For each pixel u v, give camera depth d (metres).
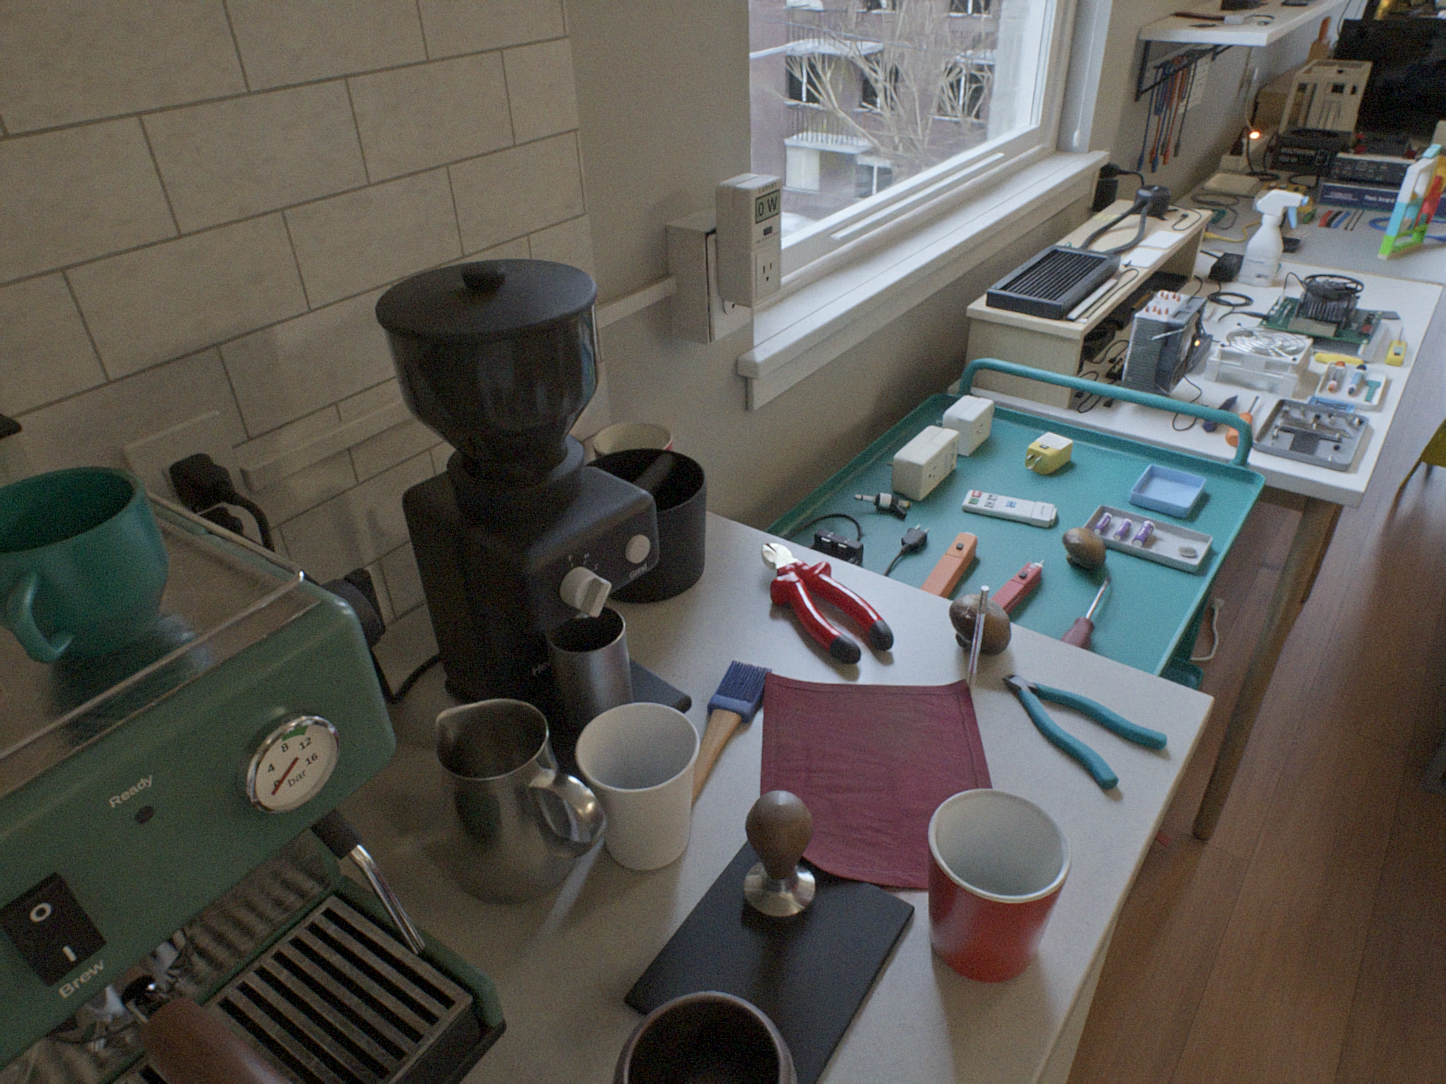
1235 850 1.757
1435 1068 1.431
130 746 0.340
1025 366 1.473
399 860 0.674
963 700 0.783
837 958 0.597
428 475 0.880
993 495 1.306
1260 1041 1.472
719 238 1.011
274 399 0.737
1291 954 1.587
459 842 0.623
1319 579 2.412
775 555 0.928
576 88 0.878
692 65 0.991
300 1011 0.559
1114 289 1.586
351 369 0.782
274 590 0.405
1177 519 1.269
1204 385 1.592
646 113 0.959
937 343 1.714
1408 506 2.670
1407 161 2.289
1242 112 3.094
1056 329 1.473
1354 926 1.625
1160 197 1.880
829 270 1.467
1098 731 0.755
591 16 0.867
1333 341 1.697
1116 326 1.743
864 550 1.232
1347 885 1.691
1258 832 1.789
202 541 0.438
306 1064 0.498
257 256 0.692
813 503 1.318
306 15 0.667
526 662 0.746
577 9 0.852
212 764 0.366
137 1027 0.500
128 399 0.652
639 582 0.886
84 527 0.391
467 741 0.651
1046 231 1.983
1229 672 2.144
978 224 1.647
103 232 0.609
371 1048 0.504
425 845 0.684
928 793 0.707
